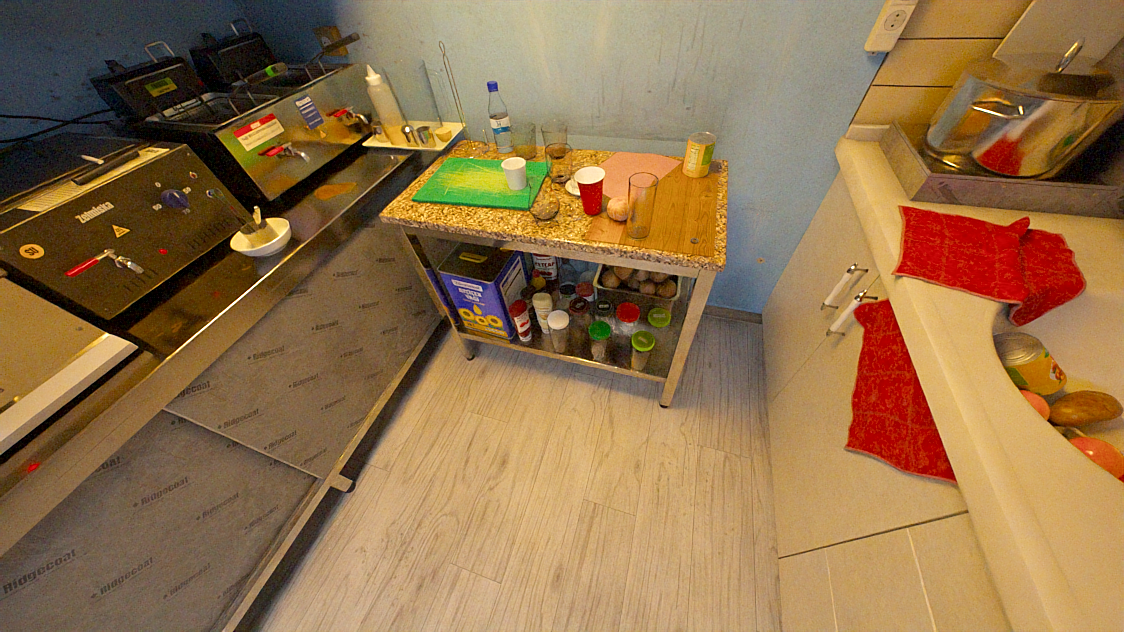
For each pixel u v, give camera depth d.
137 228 0.783
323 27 1.231
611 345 1.396
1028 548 0.396
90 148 0.822
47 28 0.909
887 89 0.932
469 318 1.436
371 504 1.295
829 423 0.901
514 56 1.143
